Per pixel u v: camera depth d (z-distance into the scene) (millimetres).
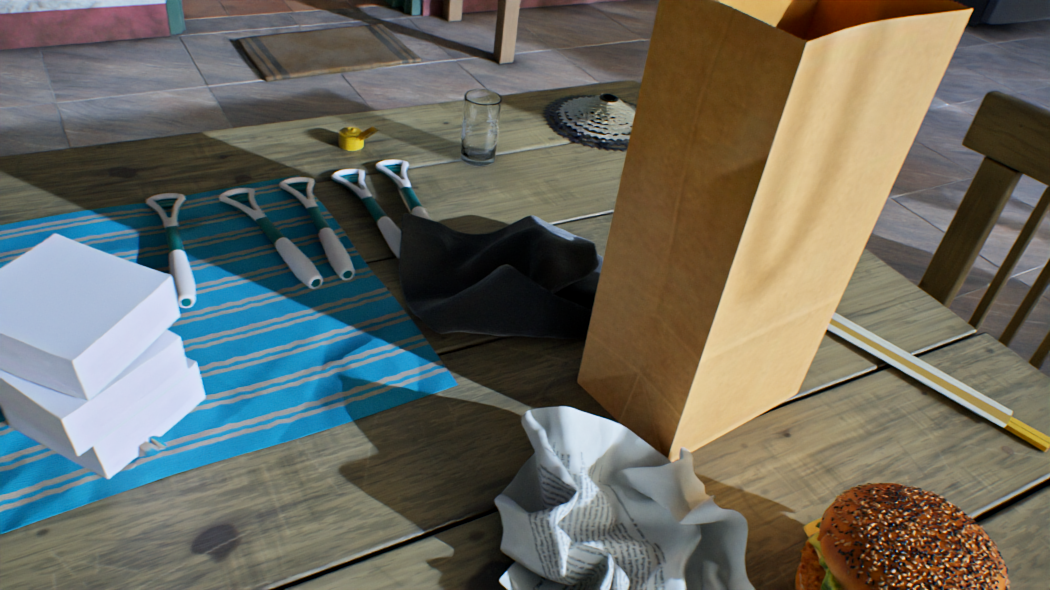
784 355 620
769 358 607
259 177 857
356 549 524
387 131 967
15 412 527
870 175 539
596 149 989
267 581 500
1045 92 3556
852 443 647
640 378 612
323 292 720
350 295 721
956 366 738
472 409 631
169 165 856
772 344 597
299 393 623
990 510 616
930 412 686
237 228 780
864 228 578
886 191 564
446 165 919
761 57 436
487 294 681
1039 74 3732
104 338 498
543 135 1003
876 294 814
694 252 521
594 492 544
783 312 579
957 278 1177
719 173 481
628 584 515
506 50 3107
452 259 774
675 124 496
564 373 674
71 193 797
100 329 499
